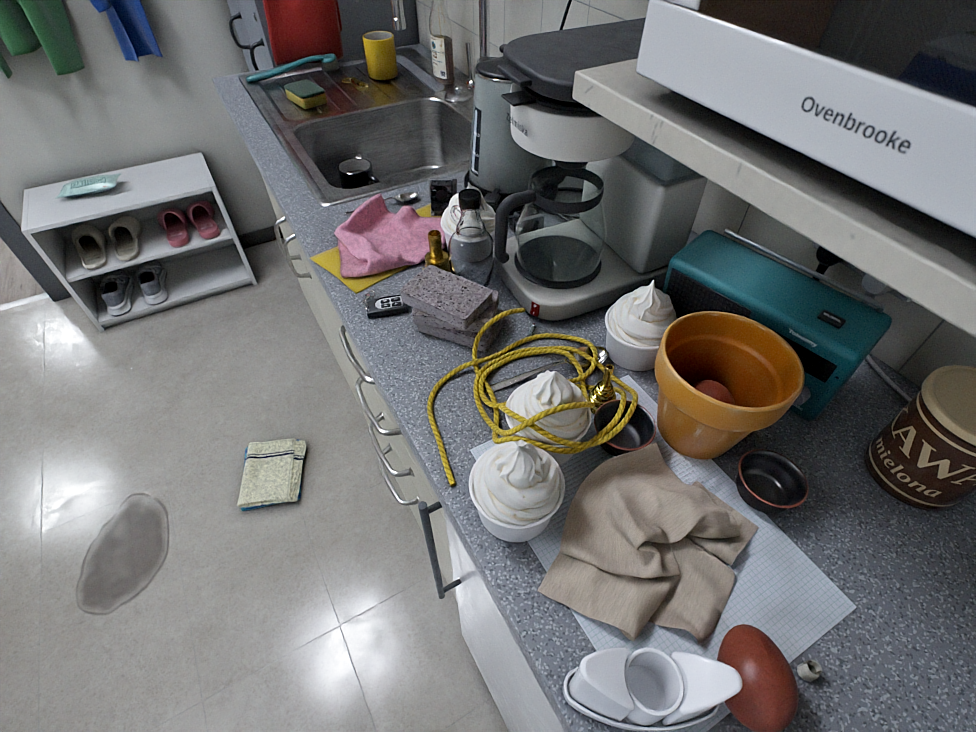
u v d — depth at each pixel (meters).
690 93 0.347
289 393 1.821
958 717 0.431
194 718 1.180
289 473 1.570
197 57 1.854
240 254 2.096
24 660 1.256
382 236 0.879
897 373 0.689
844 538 0.535
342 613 1.334
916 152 0.249
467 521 0.544
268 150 1.104
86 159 1.885
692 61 0.336
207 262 2.248
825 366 0.558
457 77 1.397
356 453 1.657
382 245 0.863
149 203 1.811
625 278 0.756
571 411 0.539
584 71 0.424
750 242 0.627
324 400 1.801
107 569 1.404
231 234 2.025
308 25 1.353
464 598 0.948
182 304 2.131
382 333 0.732
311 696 1.211
